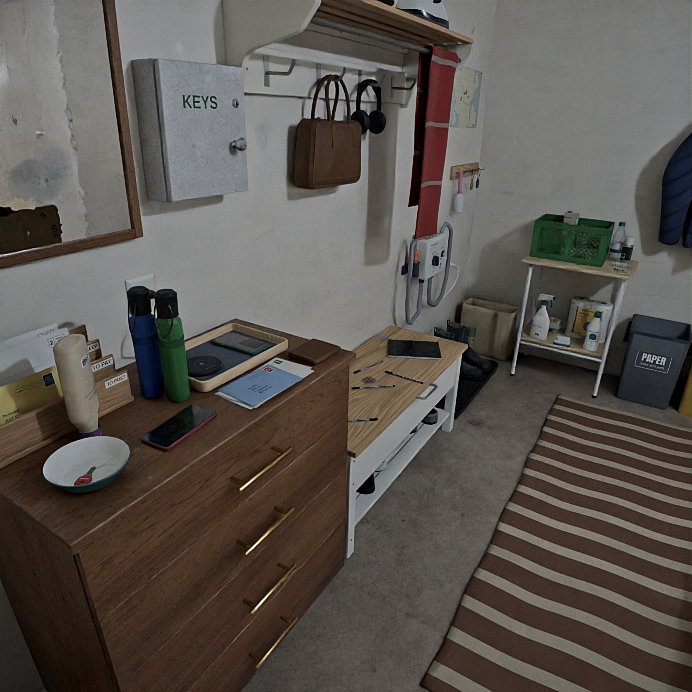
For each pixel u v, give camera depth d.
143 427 1.002
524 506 2.016
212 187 1.253
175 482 0.879
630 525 1.930
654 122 2.572
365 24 1.603
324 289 1.968
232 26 1.252
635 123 2.619
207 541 1.013
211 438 0.975
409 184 2.374
